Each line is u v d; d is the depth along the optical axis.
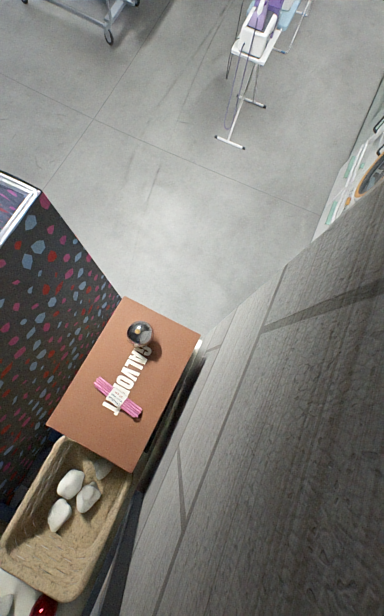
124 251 2.431
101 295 1.179
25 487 1.854
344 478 0.080
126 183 2.628
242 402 0.200
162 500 0.324
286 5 1.990
